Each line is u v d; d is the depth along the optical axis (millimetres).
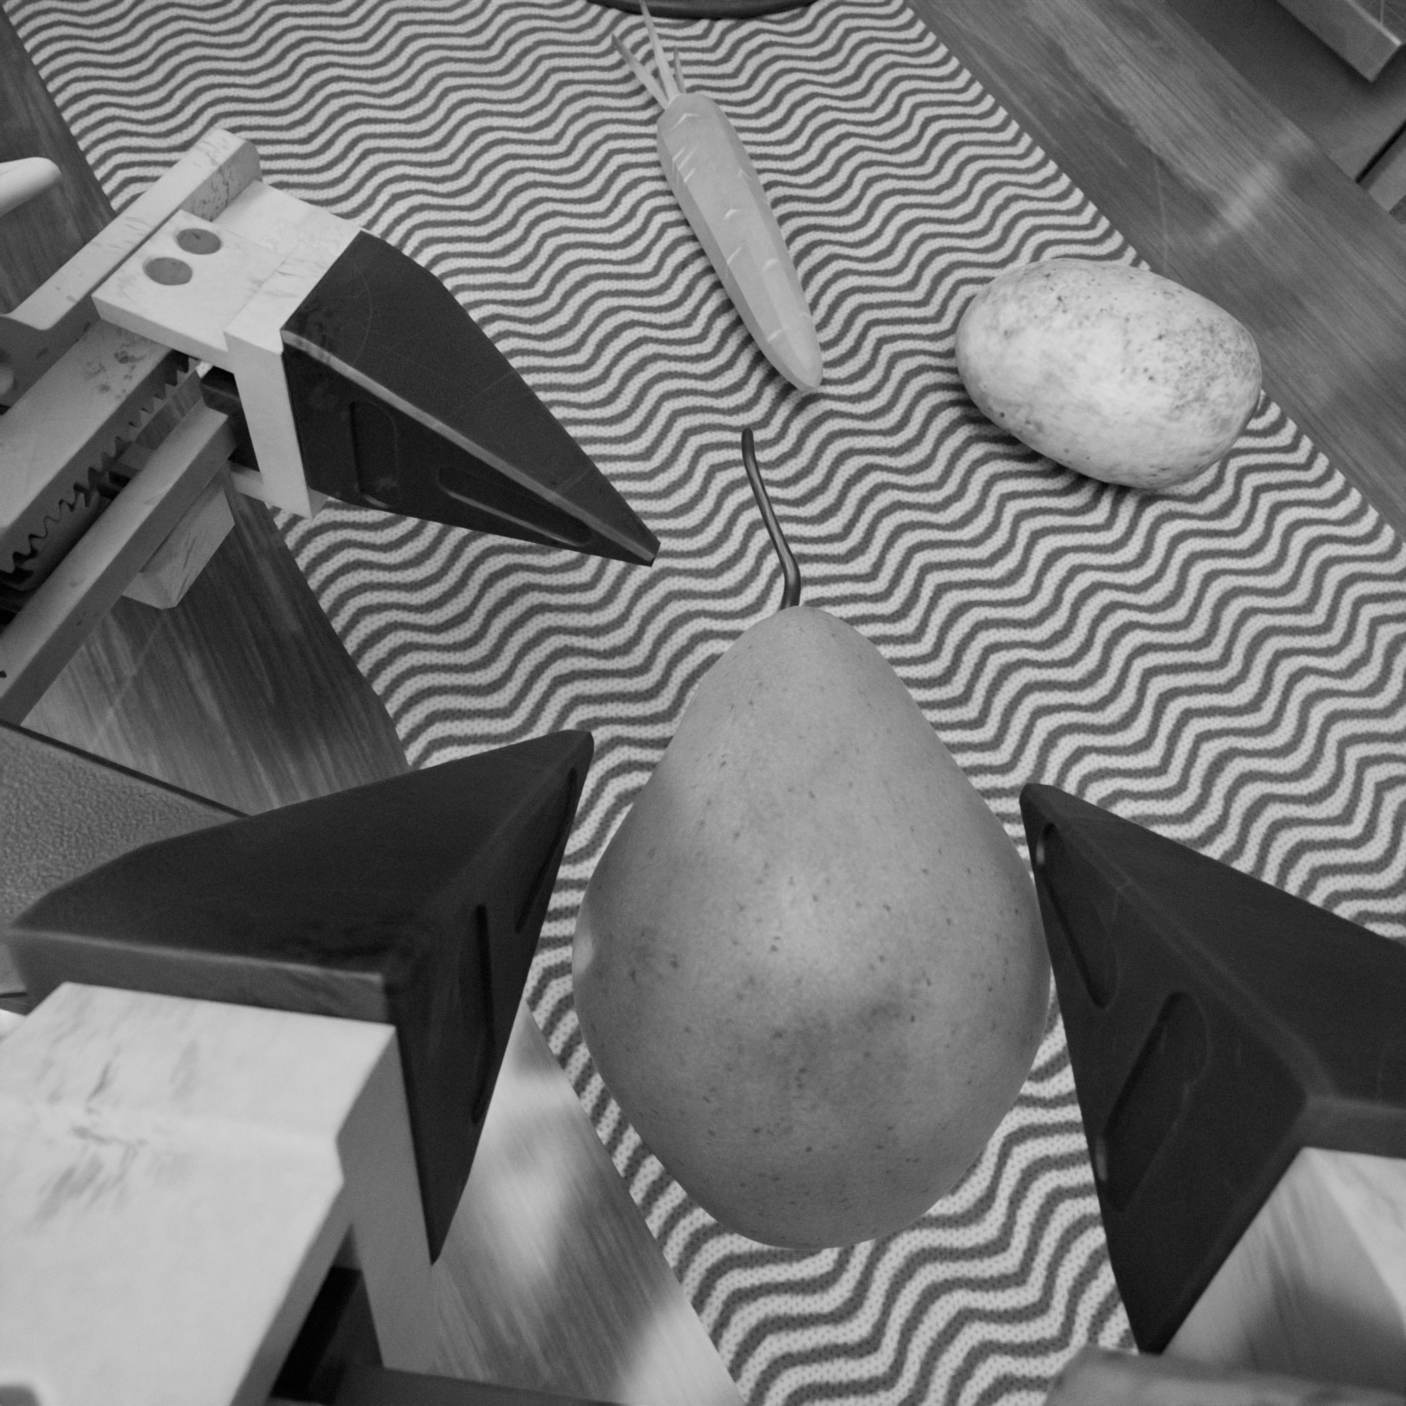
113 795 85
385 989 52
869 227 327
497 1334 208
